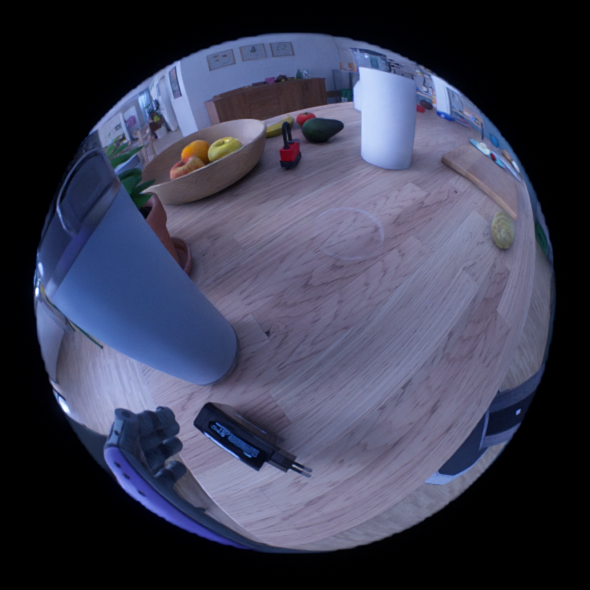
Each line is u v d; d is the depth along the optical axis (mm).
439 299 241
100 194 55
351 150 432
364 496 145
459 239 281
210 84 1821
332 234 307
